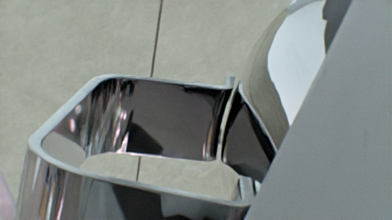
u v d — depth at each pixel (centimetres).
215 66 173.6
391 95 7.2
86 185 15.6
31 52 156.7
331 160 8.1
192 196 15.6
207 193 190.5
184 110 22.1
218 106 22.4
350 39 8.7
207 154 22.6
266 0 169.9
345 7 13.2
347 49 8.7
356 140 7.7
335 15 13.6
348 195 7.4
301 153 9.0
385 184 6.8
